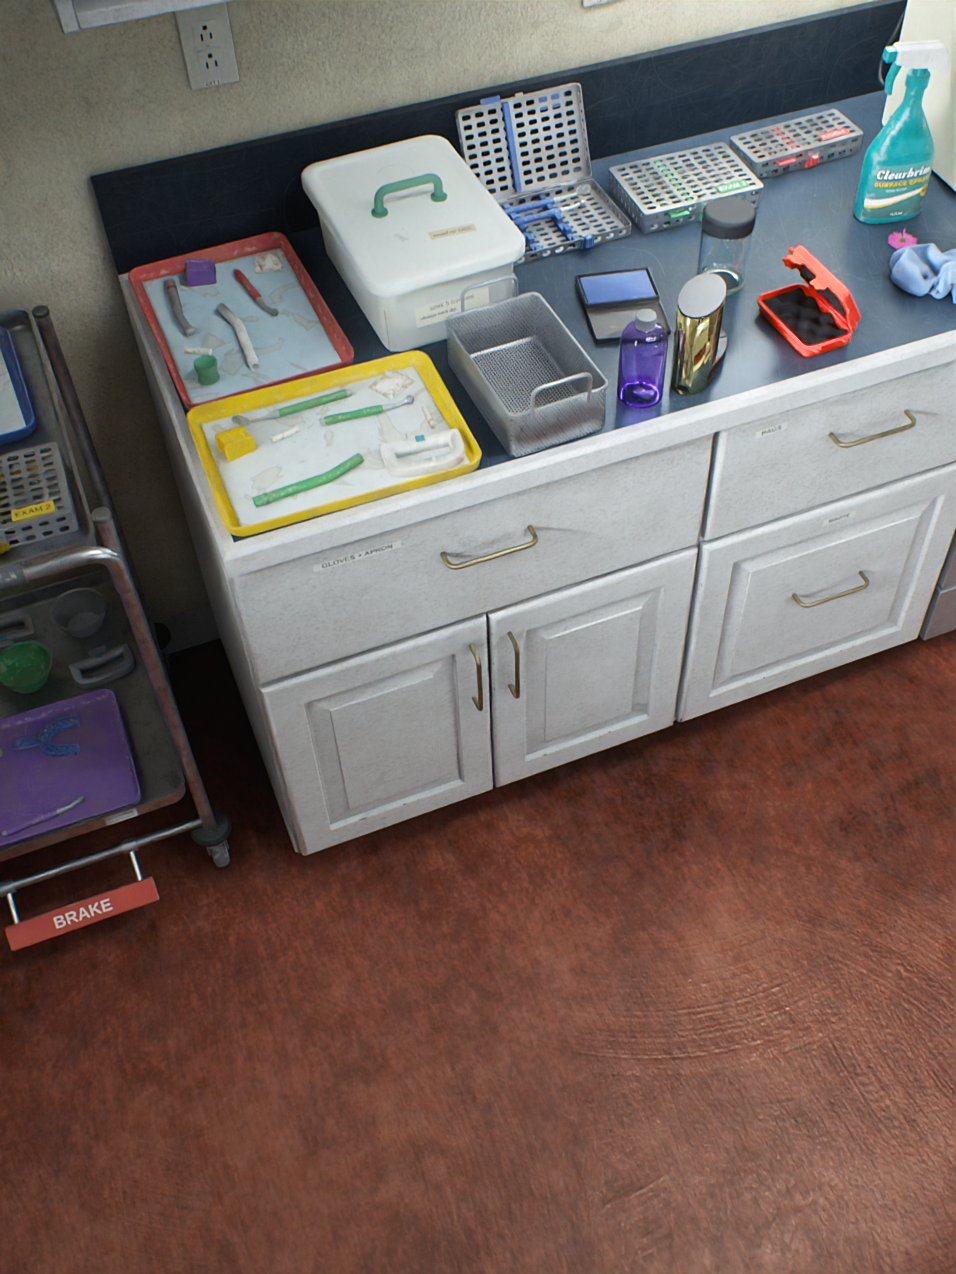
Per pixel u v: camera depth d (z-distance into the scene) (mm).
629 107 2125
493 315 1818
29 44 1727
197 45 1806
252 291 1933
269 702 1875
